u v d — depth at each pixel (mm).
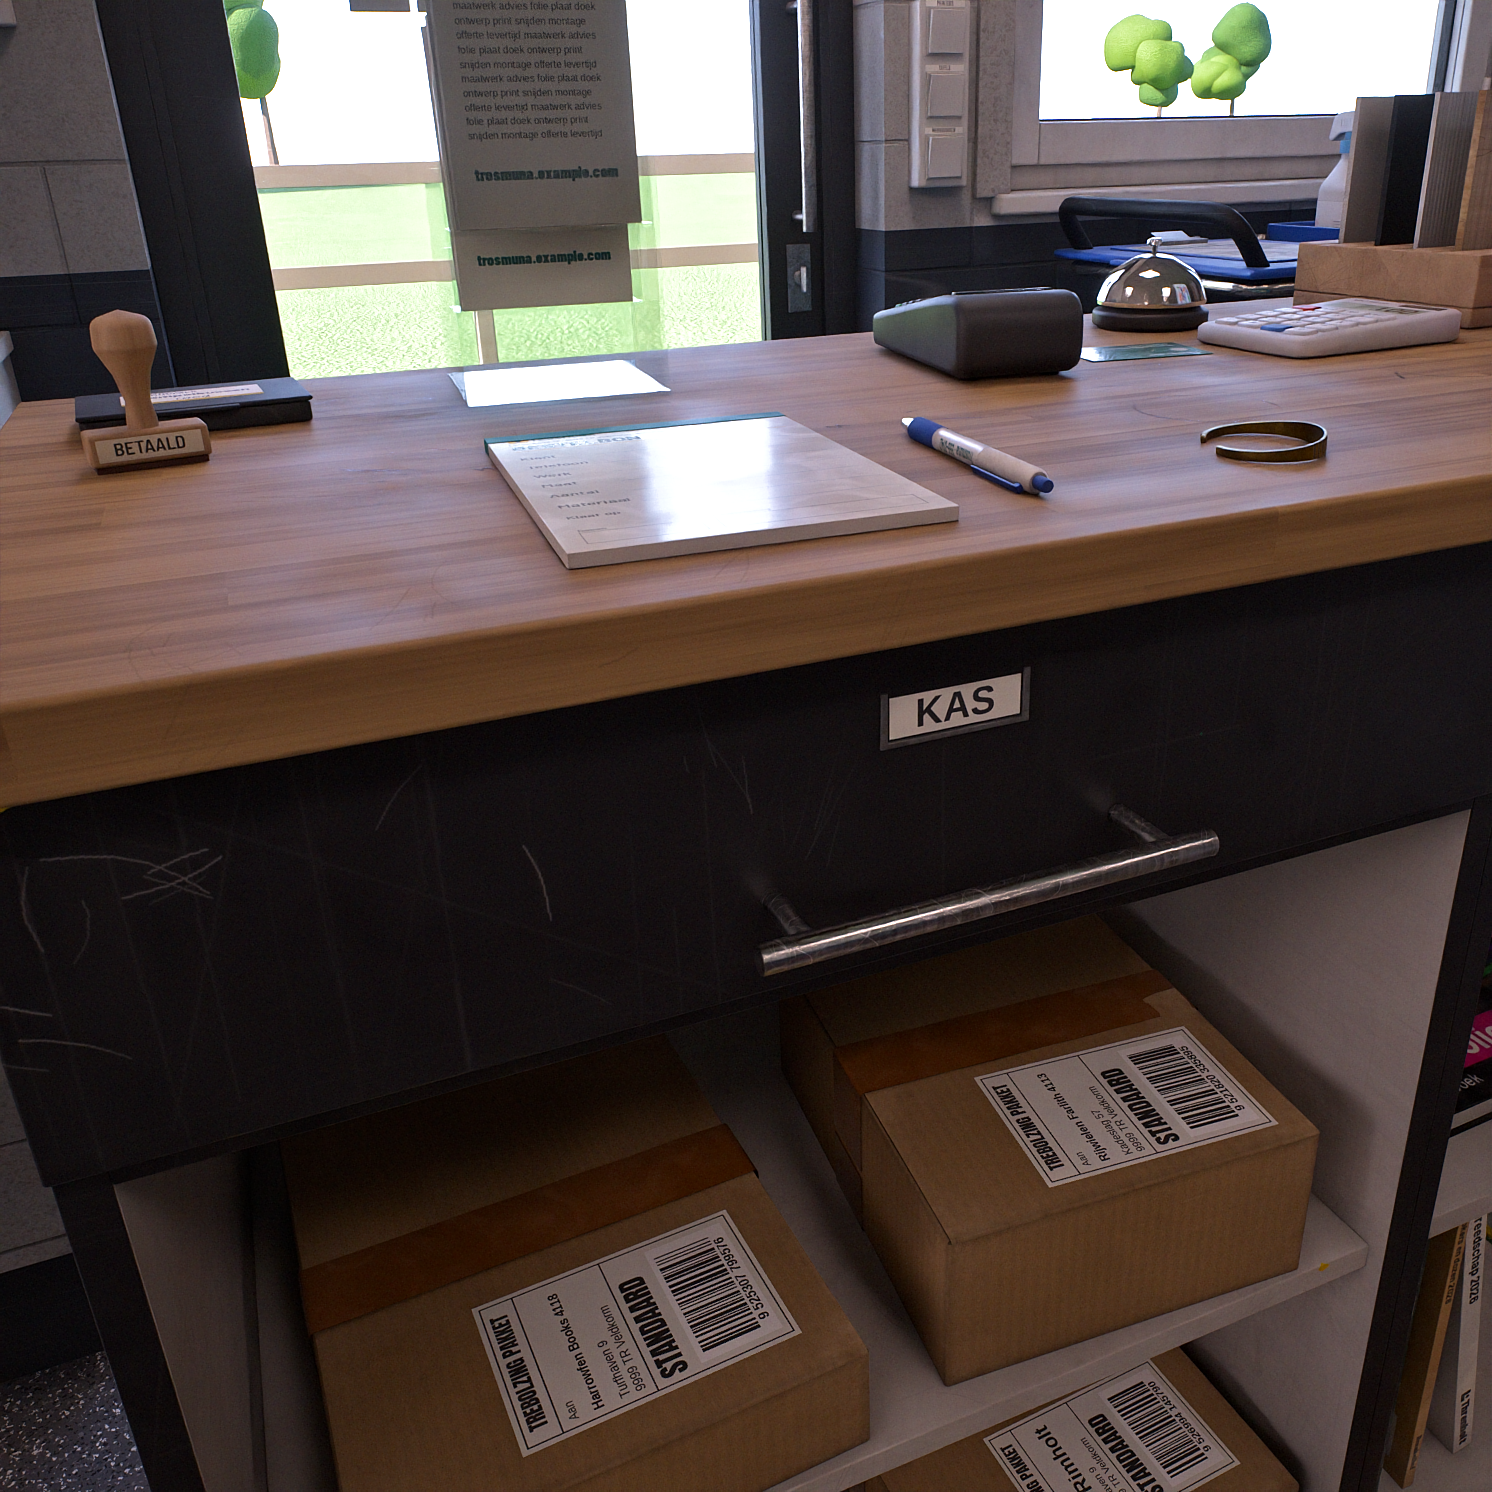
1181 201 1708
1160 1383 988
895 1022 873
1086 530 480
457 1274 736
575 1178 802
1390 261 981
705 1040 1038
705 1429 651
